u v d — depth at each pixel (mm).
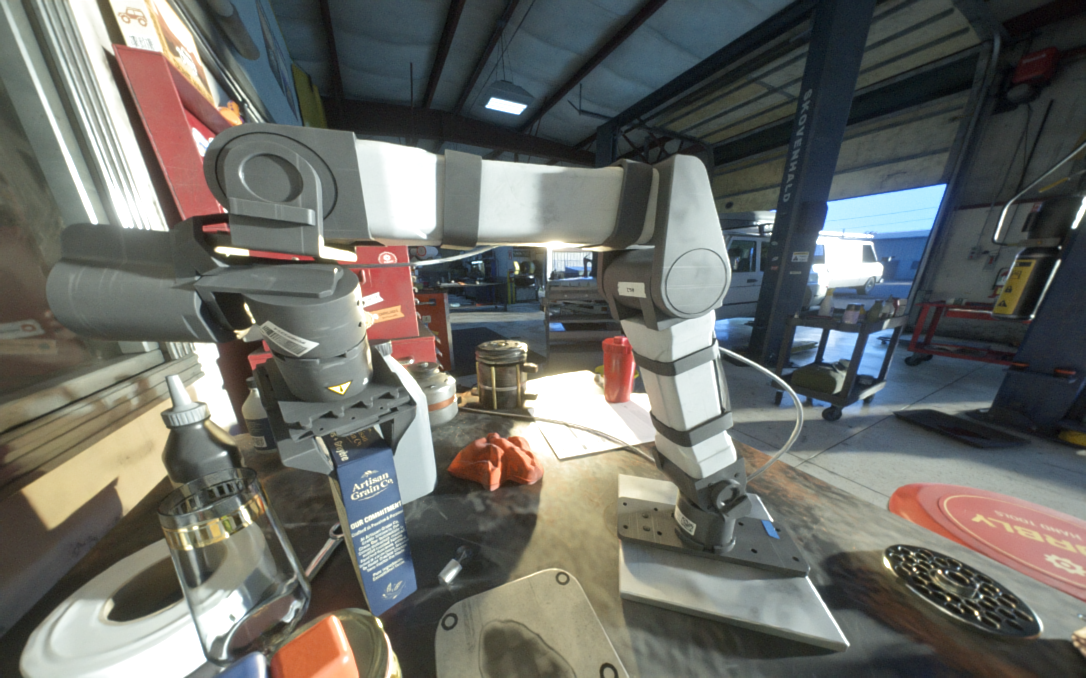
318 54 4691
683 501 362
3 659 279
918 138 4585
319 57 4761
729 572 336
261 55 2114
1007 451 1827
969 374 3088
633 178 196
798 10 2821
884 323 2029
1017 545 547
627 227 204
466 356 3980
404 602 322
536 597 317
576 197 199
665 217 201
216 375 934
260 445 581
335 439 295
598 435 633
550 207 197
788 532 399
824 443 1937
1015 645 278
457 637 284
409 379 426
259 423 568
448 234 181
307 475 525
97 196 635
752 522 390
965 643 280
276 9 3833
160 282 150
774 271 3232
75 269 142
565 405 773
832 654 274
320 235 153
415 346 1155
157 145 765
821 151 2810
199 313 158
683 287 218
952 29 3761
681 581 327
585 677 255
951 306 3036
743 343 4449
